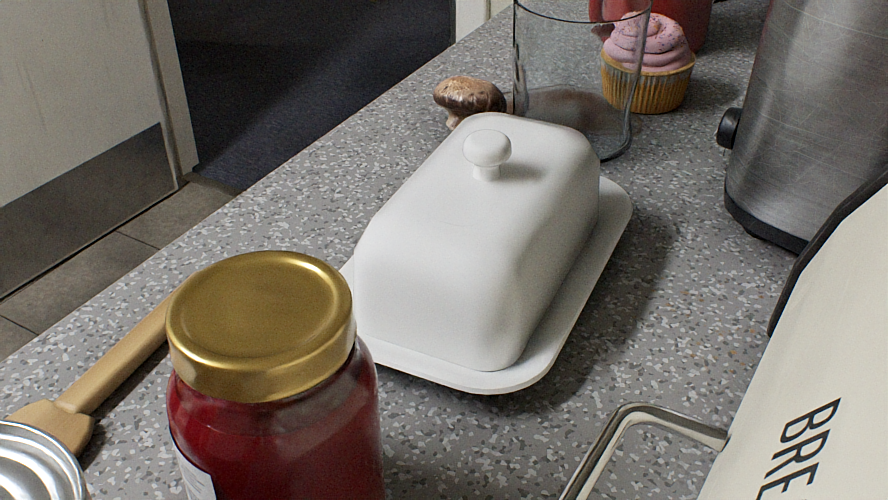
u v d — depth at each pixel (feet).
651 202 1.710
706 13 2.183
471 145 1.363
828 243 1.218
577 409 1.285
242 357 0.871
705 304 1.469
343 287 0.953
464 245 1.266
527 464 1.205
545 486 1.176
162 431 1.255
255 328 0.907
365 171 1.805
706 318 1.441
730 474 0.890
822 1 1.328
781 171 1.493
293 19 10.072
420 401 1.298
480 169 1.391
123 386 1.325
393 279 1.291
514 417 1.273
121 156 6.605
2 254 6.016
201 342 0.891
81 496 0.723
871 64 1.315
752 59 2.217
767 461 0.827
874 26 1.289
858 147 1.384
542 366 1.280
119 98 6.420
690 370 1.347
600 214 1.635
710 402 1.294
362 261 1.313
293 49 9.426
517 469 1.198
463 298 1.252
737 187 1.594
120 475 1.193
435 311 1.288
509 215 1.322
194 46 9.499
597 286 1.508
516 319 1.284
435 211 1.332
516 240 1.287
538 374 1.268
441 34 9.720
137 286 1.513
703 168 1.808
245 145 7.826
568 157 1.467
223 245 1.606
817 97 1.393
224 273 0.980
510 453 1.220
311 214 1.683
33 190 6.057
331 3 10.448
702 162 1.827
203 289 0.958
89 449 1.229
